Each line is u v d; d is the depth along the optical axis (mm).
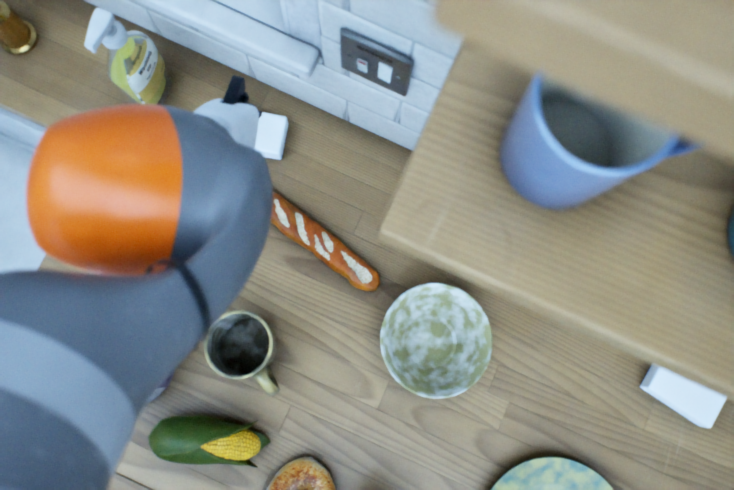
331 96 921
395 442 915
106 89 979
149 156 449
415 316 931
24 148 1222
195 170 465
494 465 917
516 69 469
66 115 969
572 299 443
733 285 451
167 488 889
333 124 989
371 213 968
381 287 950
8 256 1187
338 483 901
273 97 991
